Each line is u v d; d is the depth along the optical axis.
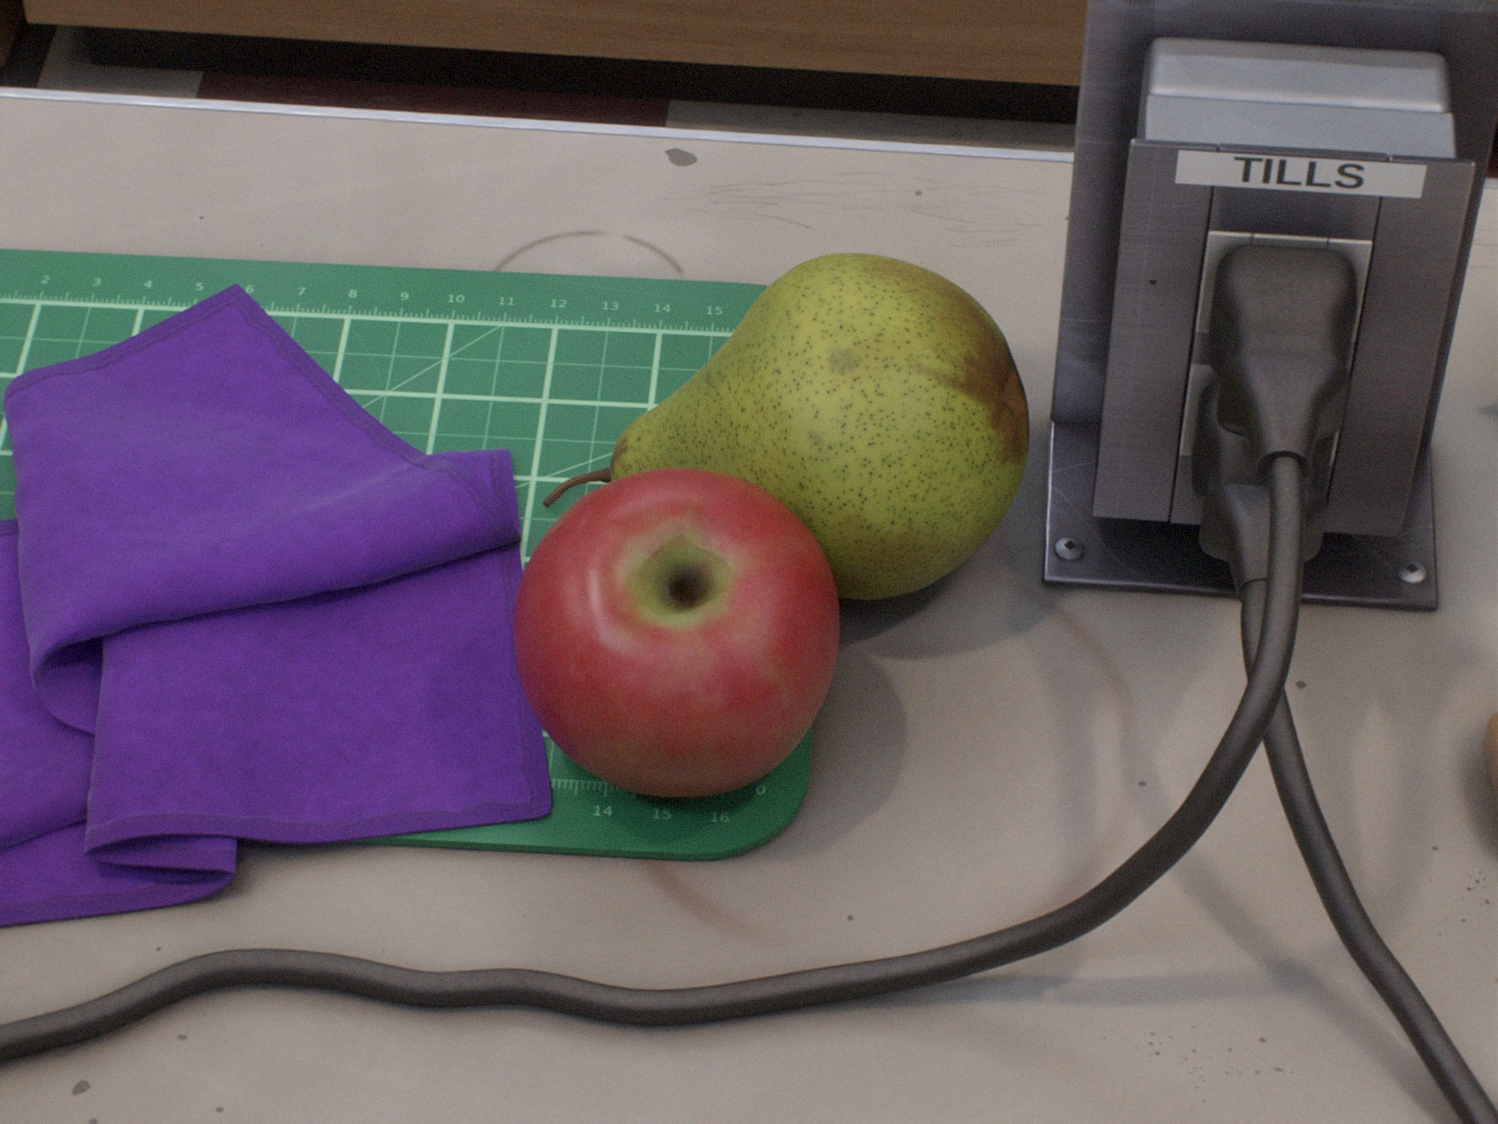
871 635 0.810
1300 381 0.726
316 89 2.326
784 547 0.742
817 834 0.773
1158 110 0.742
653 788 0.751
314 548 0.800
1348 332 0.744
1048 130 2.301
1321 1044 0.737
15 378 0.850
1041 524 0.833
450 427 0.849
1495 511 0.836
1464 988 0.746
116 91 2.325
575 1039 0.737
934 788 0.781
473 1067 0.733
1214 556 0.771
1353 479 0.797
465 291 0.880
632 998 0.735
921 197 0.907
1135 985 0.746
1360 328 0.762
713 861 0.768
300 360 0.862
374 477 0.827
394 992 0.739
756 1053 0.735
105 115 0.928
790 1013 0.742
